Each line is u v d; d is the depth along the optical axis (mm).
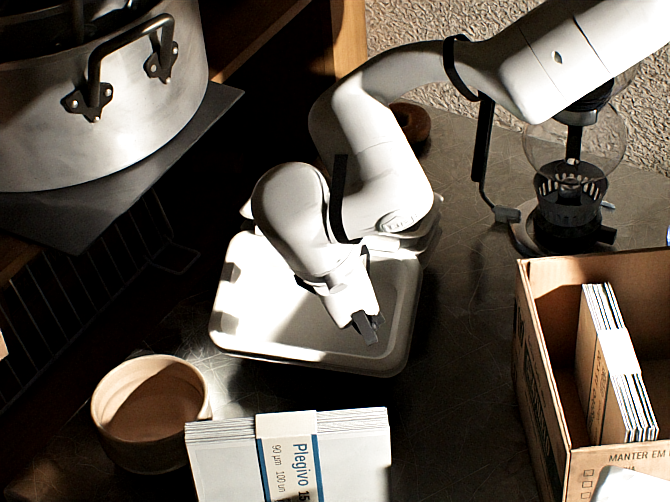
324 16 1868
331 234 1099
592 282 1369
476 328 1526
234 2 1778
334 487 1292
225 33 1722
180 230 2006
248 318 1513
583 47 1024
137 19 1406
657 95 1764
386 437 1241
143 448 1318
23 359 1823
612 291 1343
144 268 1939
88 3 1399
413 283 1446
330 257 1150
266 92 2039
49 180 1475
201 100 1588
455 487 1358
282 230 1088
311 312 1504
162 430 1420
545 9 1043
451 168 1748
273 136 2098
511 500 1342
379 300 1496
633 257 1346
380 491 1300
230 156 2094
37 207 1470
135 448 1319
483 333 1519
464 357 1493
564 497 1201
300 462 1260
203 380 1372
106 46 1351
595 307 1326
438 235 1574
